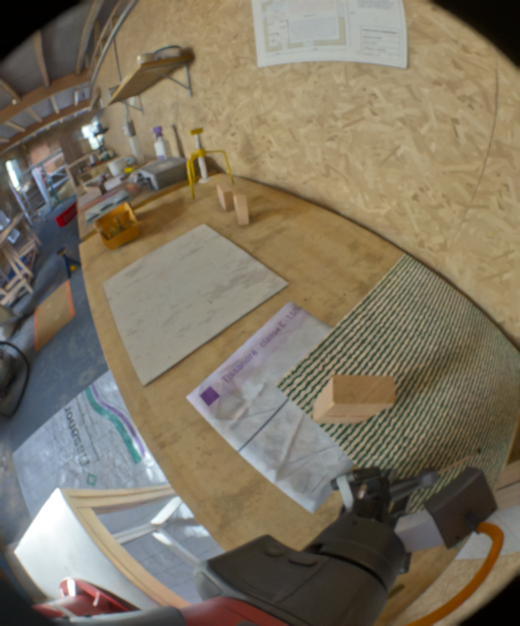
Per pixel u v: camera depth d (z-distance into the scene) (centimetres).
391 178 36.4
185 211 58.9
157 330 34.6
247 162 67.5
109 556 13.6
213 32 27.1
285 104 40.6
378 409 18.0
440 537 5.5
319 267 40.9
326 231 48.0
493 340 27.7
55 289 173.1
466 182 23.1
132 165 123.5
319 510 19.0
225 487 21.4
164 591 12.7
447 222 31.8
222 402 27.7
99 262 49.1
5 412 94.1
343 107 31.7
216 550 62.3
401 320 32.4
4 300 148.7
